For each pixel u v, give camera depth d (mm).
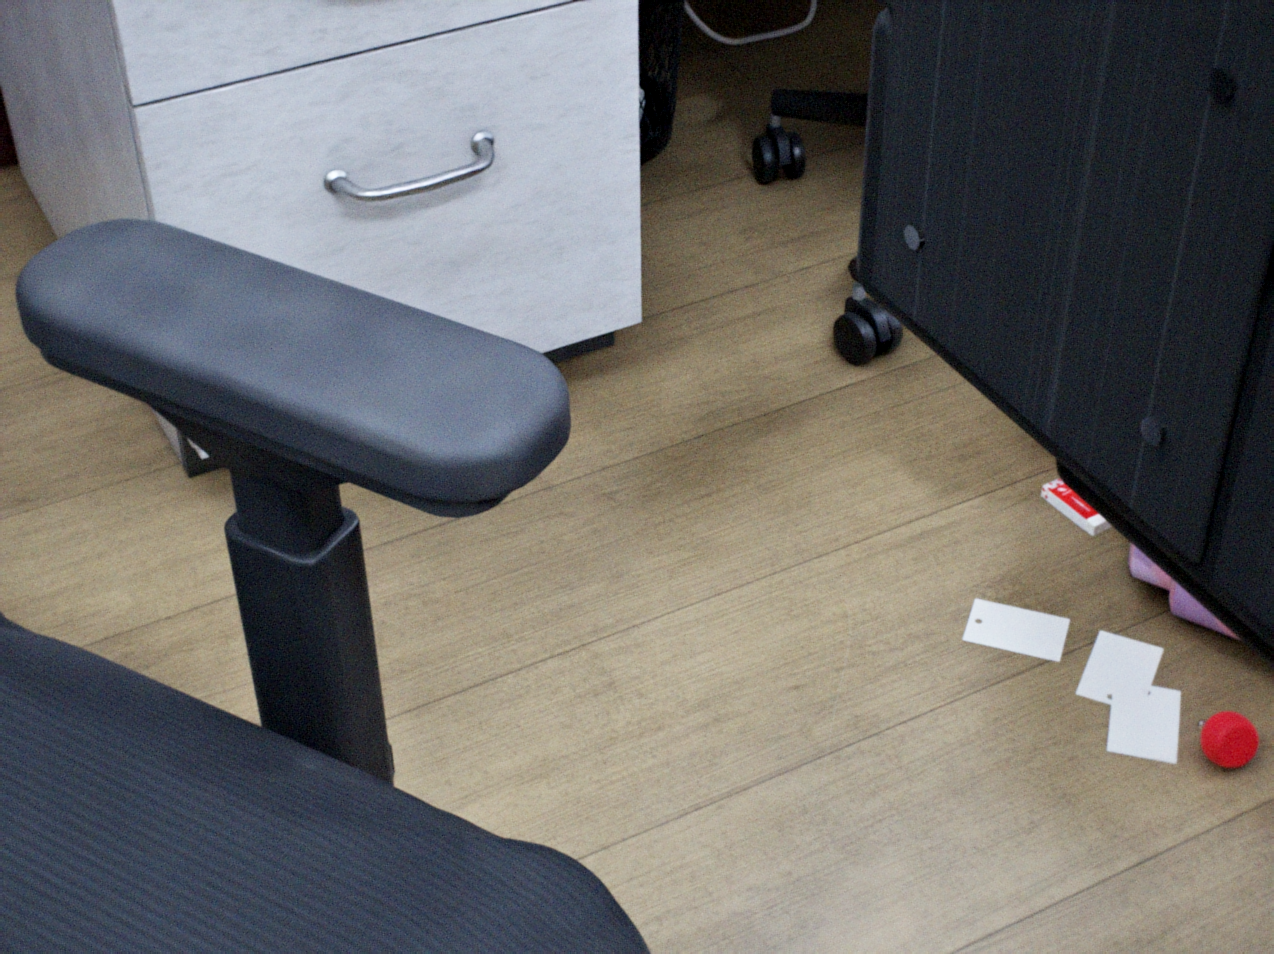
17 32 1805
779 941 1275
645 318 1860
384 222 1552
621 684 1467
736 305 1876
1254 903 1293
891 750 1408
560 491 1653
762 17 2383
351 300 746
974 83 518
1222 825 1347
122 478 1676
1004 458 1679
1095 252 493
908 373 1781
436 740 1424
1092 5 464
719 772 1394
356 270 1565
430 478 680
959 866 1322
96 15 1408
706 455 1689
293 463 739
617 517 1624
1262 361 452
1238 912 1287
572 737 1424
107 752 764
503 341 724
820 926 1284
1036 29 487
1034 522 1610
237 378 711
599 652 1495
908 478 1659
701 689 1461
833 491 1647
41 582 1570
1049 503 1629
